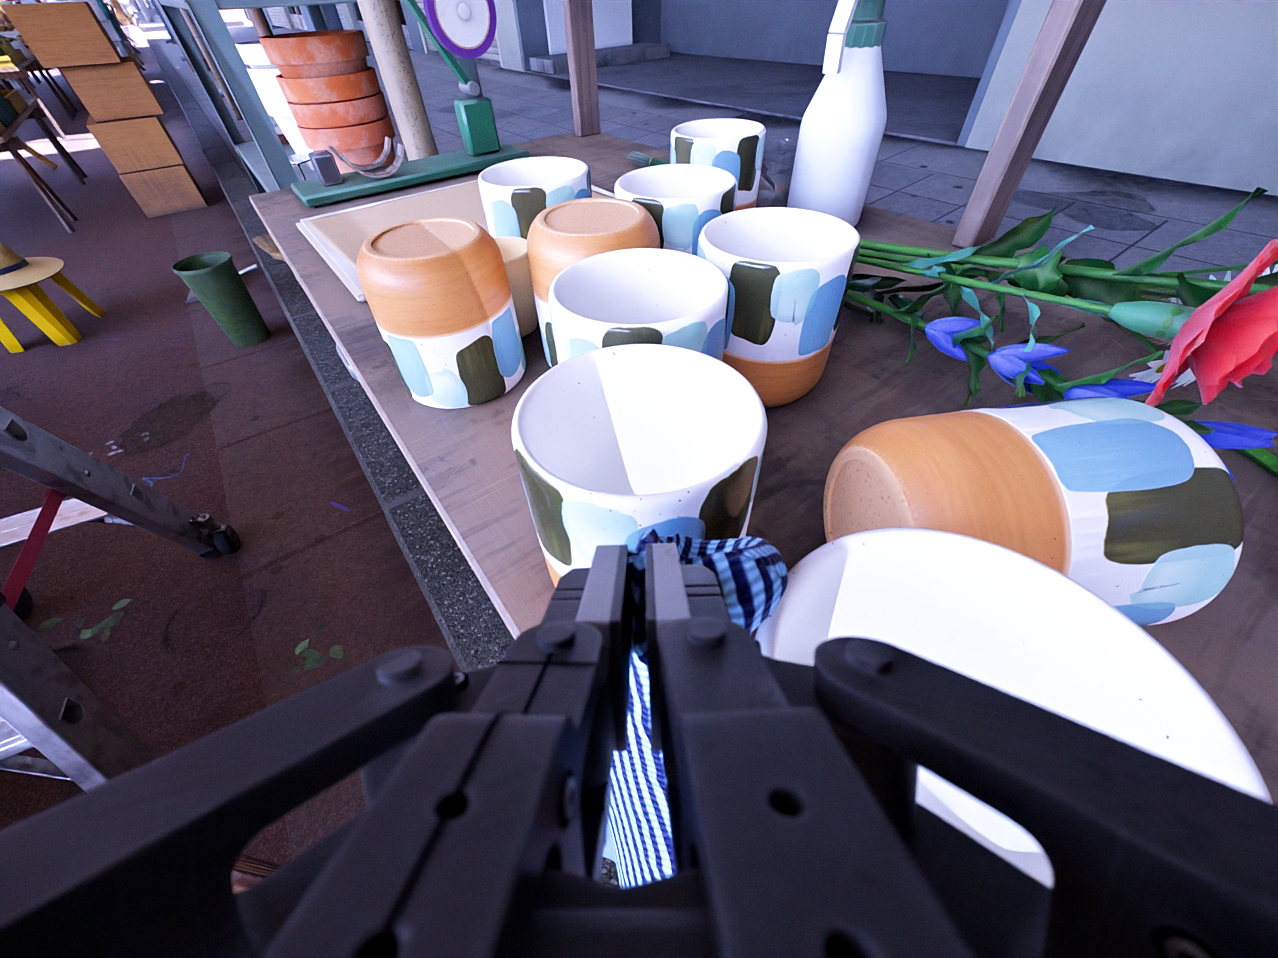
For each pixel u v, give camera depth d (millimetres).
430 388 329
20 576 774
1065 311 398
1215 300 195
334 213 623
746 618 102
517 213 377
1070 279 275
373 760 52
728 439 203
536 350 392
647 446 239
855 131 468
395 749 55
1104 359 350
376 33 768
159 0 1378
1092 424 169
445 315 294
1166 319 210
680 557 133
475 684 65
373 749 52
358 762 51
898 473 170
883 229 537
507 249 397
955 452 165
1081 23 379
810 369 303
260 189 1759
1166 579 158
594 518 150
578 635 67
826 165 492
